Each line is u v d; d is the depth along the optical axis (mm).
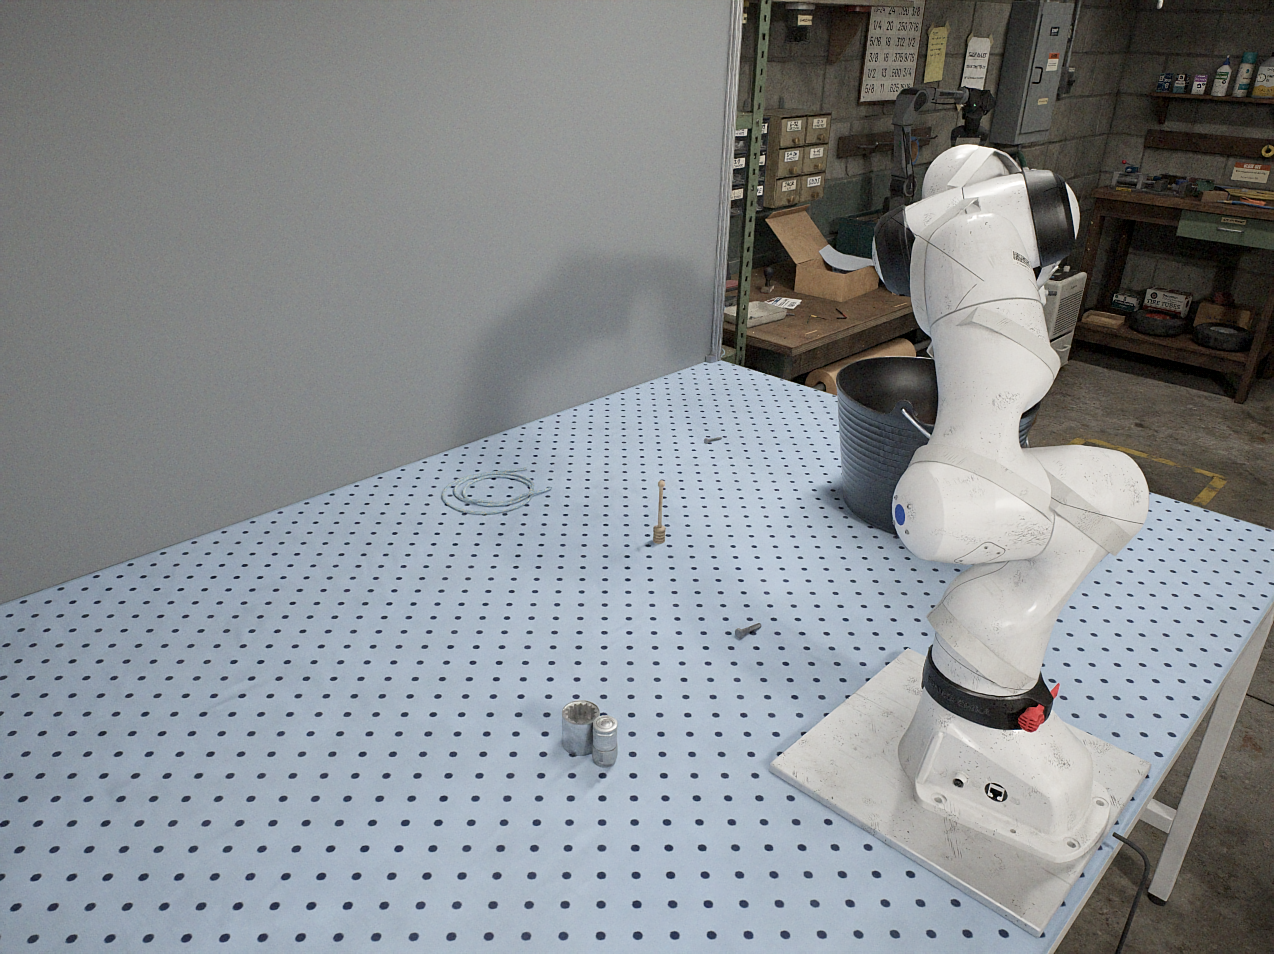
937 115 3820
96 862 947
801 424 2018
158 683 1199
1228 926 1914
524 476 1749
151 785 1042
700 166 2131
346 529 1566
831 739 1115
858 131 3451
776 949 875
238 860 953
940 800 1026
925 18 3533
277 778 1056
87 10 1200
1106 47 4822
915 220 1048
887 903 924
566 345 2003
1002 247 936
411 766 1077
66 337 1301
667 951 871
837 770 1069
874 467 1540
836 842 991
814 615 1370
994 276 927
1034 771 968
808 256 2994
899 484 925
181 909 900
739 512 1651
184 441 1468
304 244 1509
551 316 1946
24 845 964
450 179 1667
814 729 1130
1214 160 4912
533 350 1939
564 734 1097
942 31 3631
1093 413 4452
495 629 1321
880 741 1114
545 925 893
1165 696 1221
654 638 1310
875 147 3517
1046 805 964
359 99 1499
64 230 1259
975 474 882
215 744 1102
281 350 1538
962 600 974
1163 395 4693
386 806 1022
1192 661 1290
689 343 2305
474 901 915
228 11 1320
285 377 1558
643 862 962
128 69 1254
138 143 1290
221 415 1498
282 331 1528
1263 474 3879
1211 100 4846
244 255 1444
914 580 1462
